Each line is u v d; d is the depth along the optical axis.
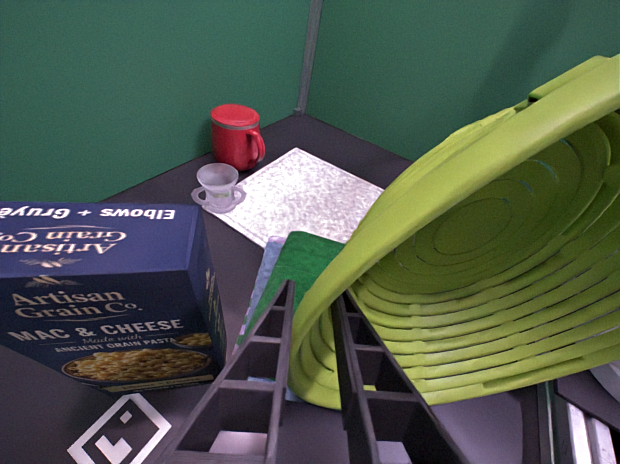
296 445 0.237
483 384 0.208
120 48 0.321
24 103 0.274
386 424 0.064
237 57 0.476
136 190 0.424
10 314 0.113
